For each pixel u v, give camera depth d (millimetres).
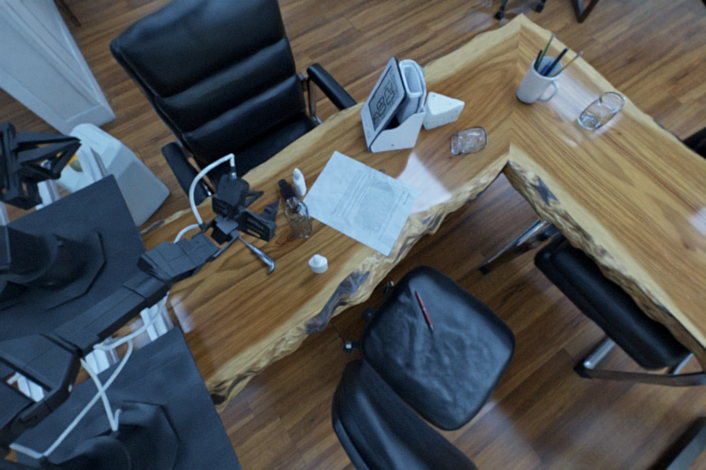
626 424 1308
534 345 1419
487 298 1495
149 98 951
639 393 1347
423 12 2181
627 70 1965
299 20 2175
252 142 1262
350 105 1042
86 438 607
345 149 892
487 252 1574
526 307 1477
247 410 1347
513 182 890
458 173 859
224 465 595
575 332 1435
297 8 2217
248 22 887
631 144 882
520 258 1560
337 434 547
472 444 1291
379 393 625
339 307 768
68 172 1261
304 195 843
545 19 2134
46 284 677
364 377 625
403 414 635
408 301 1043
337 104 1068
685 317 719
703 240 782
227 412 1346
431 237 1606
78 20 2205
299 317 734
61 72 1577
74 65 1809
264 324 729
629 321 992
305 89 1230
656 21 2109
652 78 1940
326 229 809
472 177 854
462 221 1634
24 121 1906
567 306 1476
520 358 1401
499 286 1514
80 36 2150
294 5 2229
